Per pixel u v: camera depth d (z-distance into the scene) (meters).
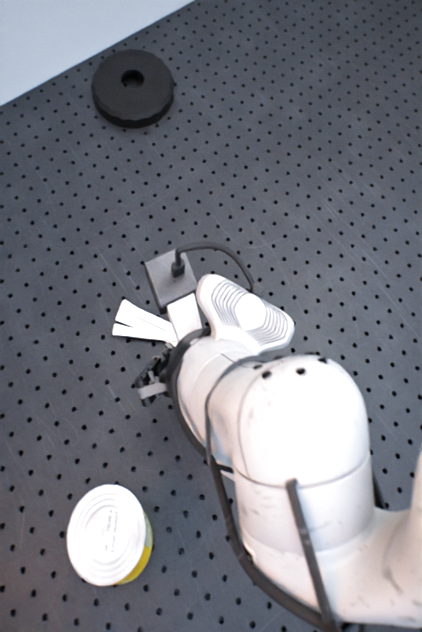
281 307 0.653
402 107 0.814
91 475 0.548
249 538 0.219
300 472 0.195
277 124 0.782
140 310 0.631
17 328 0.615
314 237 0.697
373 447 0.580
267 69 0.832
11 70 0.736
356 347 0.631
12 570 0.506
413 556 0.169
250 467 0.207
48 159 0.726
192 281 0.426
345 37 0.878
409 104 0.818
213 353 0.344
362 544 0.205
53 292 0.638
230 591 0.510
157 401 0.587
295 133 0.776
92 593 0.502
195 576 0.524
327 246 0.692
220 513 0.540
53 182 0.710
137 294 0.644
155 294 0.421
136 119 0.745
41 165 0.721
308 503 0.196
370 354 0.628
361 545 0.205
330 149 0.767
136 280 0.652
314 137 0.775
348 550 0.202
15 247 0.662
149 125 0.764
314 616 0.193
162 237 0.682
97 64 0.813
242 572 0.518
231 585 0.512
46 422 0.569
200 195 0.715
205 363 0.338
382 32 0.889
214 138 0.762
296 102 0.804
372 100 0.816
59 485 0.542
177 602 0.503
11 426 0.565
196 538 0.528
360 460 0.204
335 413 0.195
